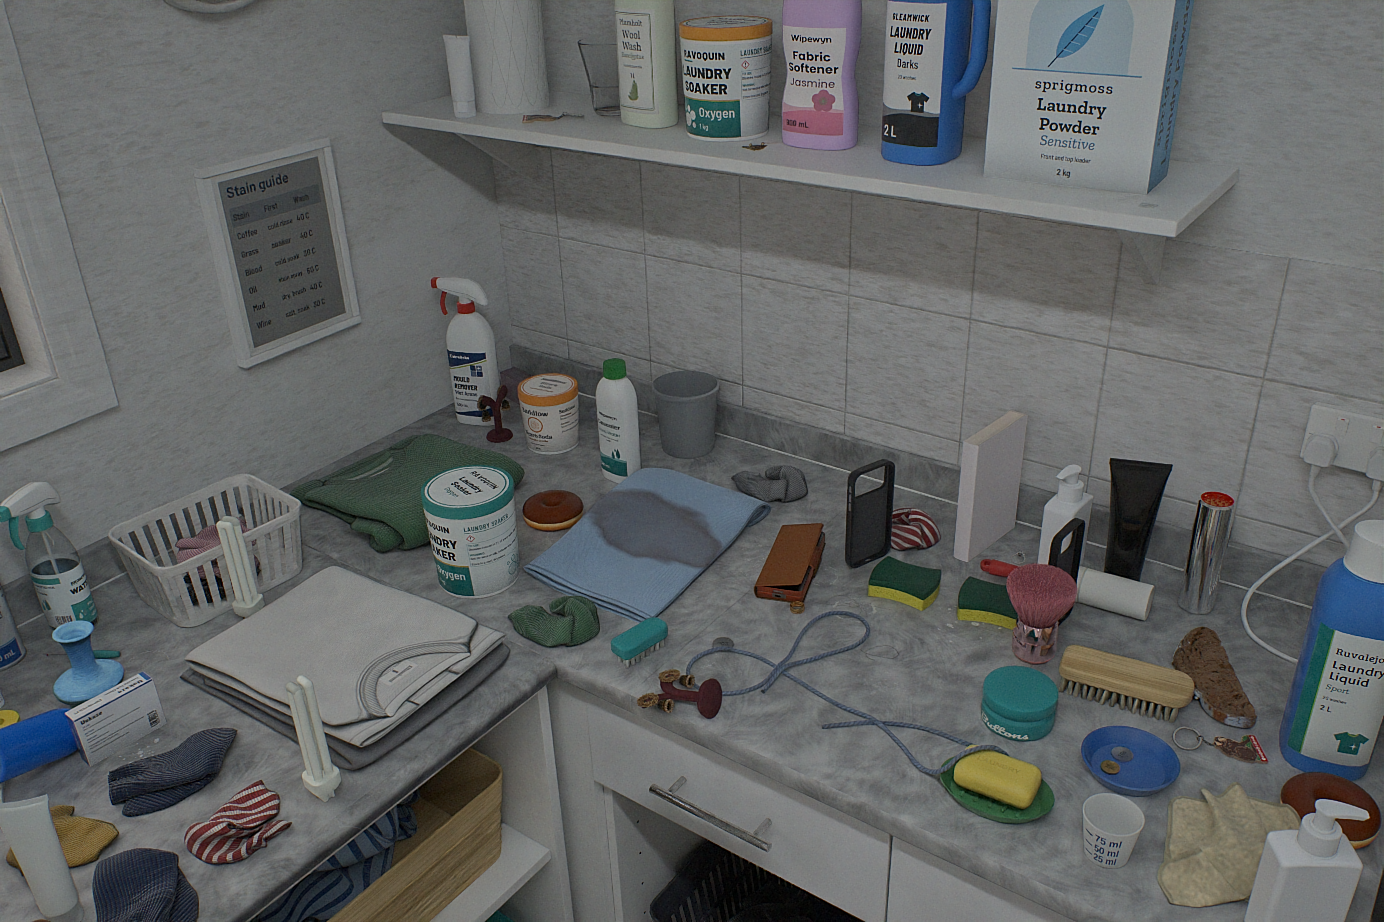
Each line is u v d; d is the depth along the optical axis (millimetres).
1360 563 1166
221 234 1703
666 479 1810
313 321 1882
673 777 1485
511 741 1604
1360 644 1177
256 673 1406
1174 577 1612
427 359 2129
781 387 1941
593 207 2030
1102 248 1525
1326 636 1195
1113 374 1586
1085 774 1282
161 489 1754
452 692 1418
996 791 1217
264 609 1549
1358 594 1165
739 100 1566
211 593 1586
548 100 1861
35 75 1459
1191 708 1371
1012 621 1511
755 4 1687
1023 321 1634
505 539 1606
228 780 1320
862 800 1263
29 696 1466
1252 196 1394
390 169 1950
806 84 1505
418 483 1850
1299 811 1184
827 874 1380
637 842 1717
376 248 1969
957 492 1800
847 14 1447
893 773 1294
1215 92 1372
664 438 1973
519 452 2016
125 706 1361
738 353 1967
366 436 2057
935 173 1409
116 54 1534
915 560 1673
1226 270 1443
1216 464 1550
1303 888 1022
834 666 1465
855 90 1509
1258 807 1224
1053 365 1633
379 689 1393
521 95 1808
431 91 1979
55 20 1461
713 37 1525
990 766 1233
